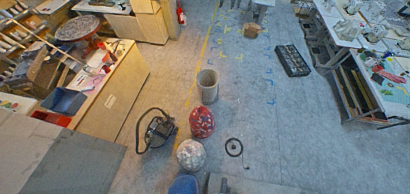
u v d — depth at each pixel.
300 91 2.853
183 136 2.340
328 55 3.465
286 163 2.124
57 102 1.622
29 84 1.770
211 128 1.986
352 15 3.164
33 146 0.986
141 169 2.060
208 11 4.507
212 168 2.085
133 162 2.109
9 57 2.448
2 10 2.176
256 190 1.838
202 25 4.066
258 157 2.172
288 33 3.929
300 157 2.170
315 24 4.228
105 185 1.821
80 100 1.587
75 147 1.329
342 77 2.710
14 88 1.732
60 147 1.185
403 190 1.906
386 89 1.967
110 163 1.865
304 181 1.990
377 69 2.080
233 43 3.638
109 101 1.975
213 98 2.591
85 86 1.771
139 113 2.552
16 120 0.875
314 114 2.575
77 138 1.343
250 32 3.692
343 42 2.585
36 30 2.660
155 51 3.449
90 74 1.883
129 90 2.397
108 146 1.790
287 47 3.380
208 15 4.371
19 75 1.752
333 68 2.862
